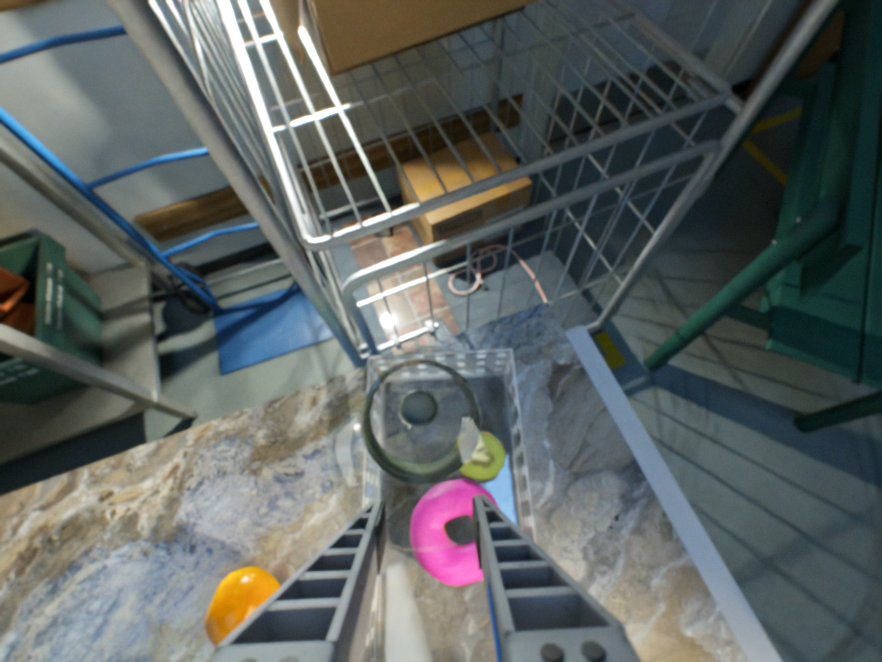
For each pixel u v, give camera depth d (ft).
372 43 2.004
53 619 1.488
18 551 1.593
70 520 1.632
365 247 4.734
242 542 1.563
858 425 4.153
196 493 1.650
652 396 4.396
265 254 5.486
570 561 1.476
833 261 2.360
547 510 1.552
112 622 1.473
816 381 4.368
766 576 3.649
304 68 3.756
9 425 3.897
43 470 4.418
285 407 1.784
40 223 4.053
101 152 3.717
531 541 0.397
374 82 4.105
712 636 1.361
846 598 3.549
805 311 3.132
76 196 3.963
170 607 1.484
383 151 4.752
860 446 4.067
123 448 4.473
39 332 3.351
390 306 4.377
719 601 1.409
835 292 3.187
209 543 1.568
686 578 1.434
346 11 1.885
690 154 2.080
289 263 1.571
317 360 4.796
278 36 2.373
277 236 1.433
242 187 1.221
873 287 3.187
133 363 4.108
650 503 1.542
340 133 4.436
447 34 2.263
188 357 4.907
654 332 4.712
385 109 4.395
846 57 3.418
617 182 2.028
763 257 2.741
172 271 4.257
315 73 3.491
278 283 5.295
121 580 1.530
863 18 3.347
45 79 3.142
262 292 5.249
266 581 1.368
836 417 3.728
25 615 1.498
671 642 1.360
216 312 5.125
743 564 3.697
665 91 6.145
